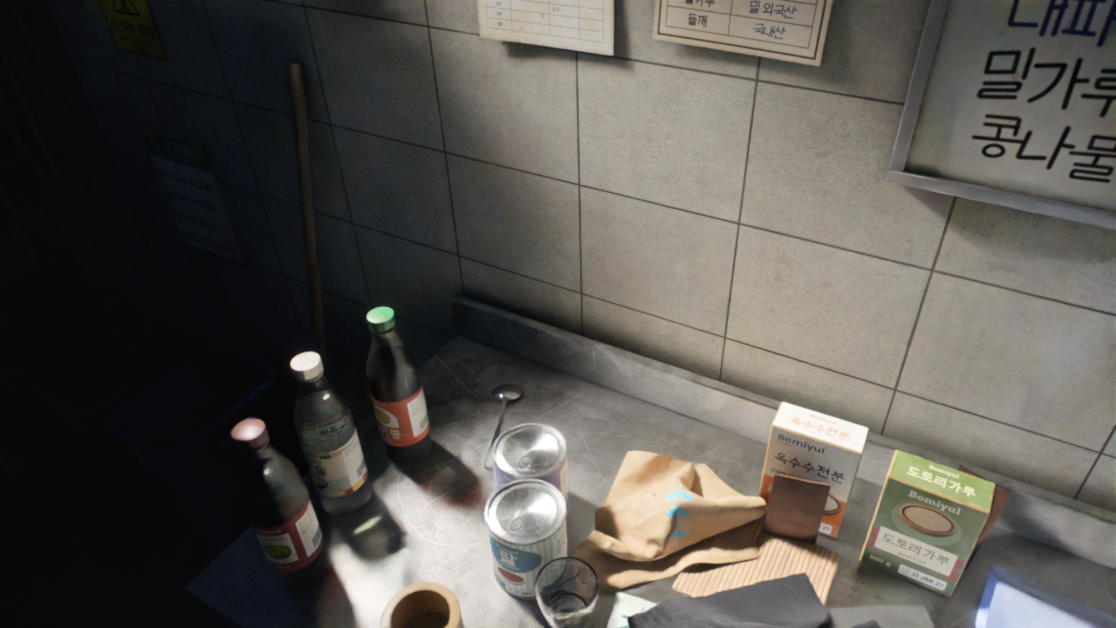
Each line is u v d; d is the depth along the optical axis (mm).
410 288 1501
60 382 1925
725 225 1070
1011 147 829
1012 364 972
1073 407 963
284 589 1019
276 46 1320
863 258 994
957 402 1040
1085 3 730
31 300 2521
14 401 2053
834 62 881
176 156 1654
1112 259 848
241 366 1953
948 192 880
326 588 1019
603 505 1114
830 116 916
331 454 1032
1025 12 757
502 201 1255
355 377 1788
